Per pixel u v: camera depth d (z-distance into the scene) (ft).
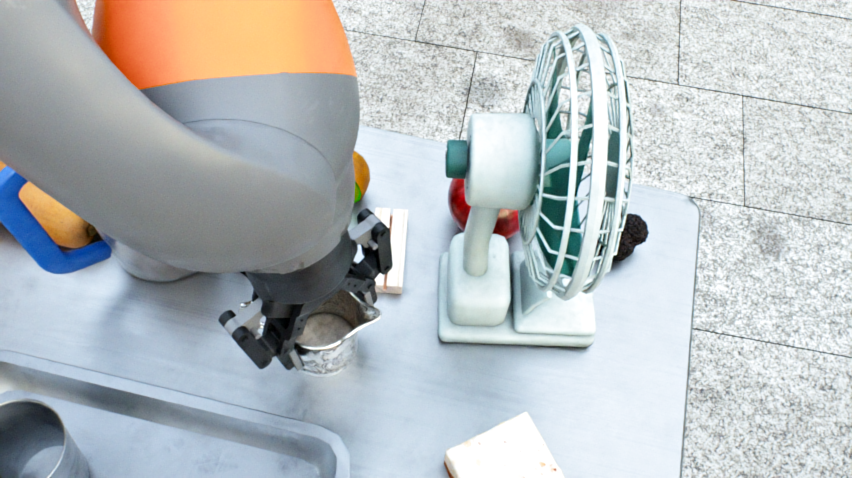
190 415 2.209
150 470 2.185
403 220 2.545
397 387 2.330
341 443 2.146
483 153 1.764
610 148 1.901
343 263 1.855
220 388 2.307
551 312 2.367
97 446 2.210
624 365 2.393
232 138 1.194
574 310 2.373
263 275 1.767
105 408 2.257
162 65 1.225
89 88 1.059
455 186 2.464
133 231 1.228
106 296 2.431
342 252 1.830
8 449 2.070
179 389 2.301
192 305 2.428
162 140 1.118
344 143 1.372
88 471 2.155
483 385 2.344
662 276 2.544
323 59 1.304
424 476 2.211
